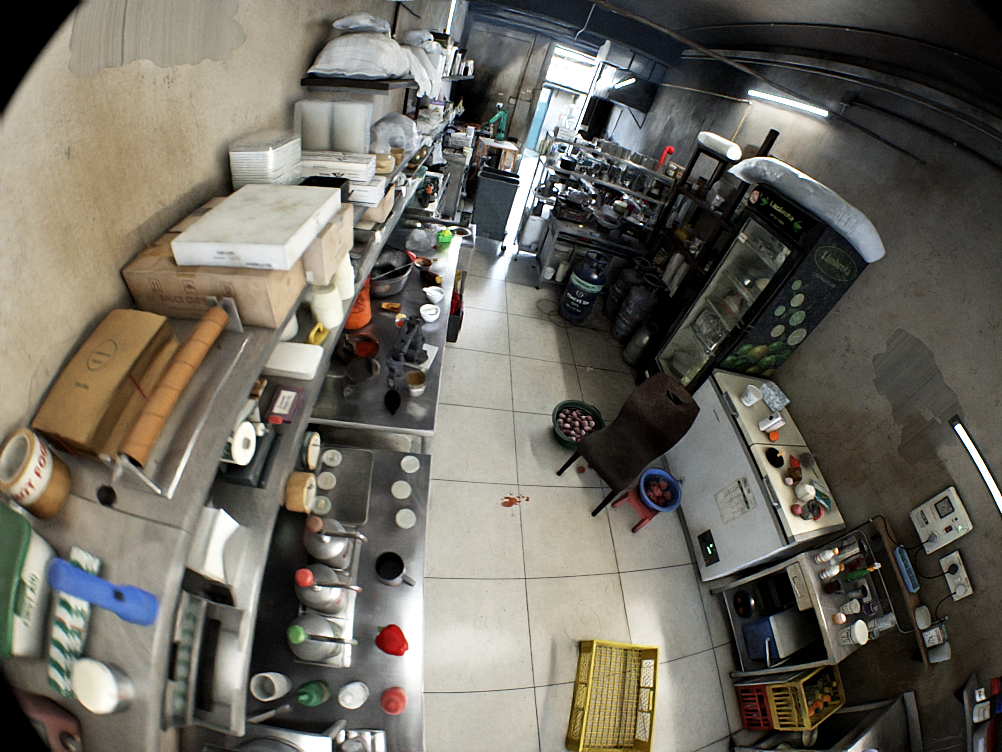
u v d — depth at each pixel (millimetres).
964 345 1027
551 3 2946
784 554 1758
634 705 1452
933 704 683
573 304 3372
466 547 1850
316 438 842
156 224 466
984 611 661
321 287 912
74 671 108
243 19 414
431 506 1949
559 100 8279
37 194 154
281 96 752
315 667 693
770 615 1656
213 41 372
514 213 5208
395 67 961
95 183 269
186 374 390
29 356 213
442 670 1389
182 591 348
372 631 811
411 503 1103
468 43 4658
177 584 285
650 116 4347
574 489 2294
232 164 604
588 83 7299
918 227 1230
